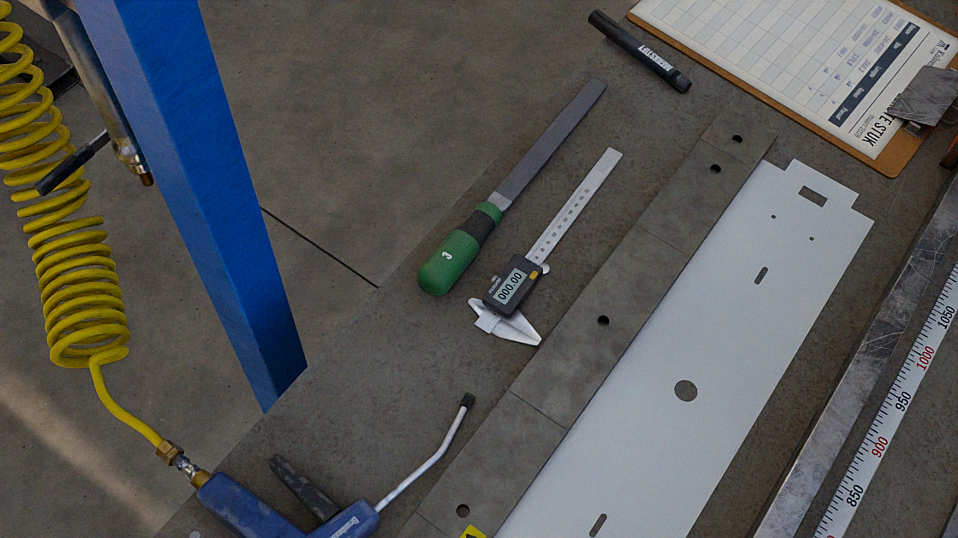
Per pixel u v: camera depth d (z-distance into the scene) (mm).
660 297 792
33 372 1742
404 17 2250
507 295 781
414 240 1929
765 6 983
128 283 1847
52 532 1596
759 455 733
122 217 1924
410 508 699
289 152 2029
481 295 794
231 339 899
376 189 1990
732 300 802
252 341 849
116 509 1621
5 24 717
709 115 908
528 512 701
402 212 1963
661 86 924
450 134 2075
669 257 813
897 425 750
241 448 716
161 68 533
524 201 846
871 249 837
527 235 827
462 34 2230
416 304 787
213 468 1666
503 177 858
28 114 719
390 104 2110
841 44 960
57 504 1621
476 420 737
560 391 744
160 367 1760
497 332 773
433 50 2200
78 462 1660
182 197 655
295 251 1903
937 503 720
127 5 484
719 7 979
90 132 2031
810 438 705
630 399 751
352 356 760
